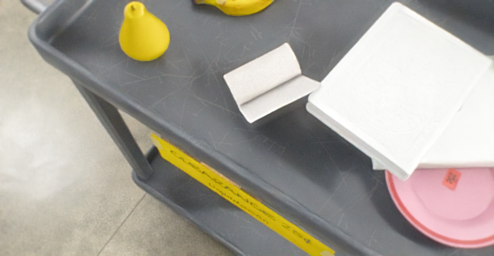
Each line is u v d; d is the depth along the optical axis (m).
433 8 0.722
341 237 0.528
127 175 1.445
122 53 0.678
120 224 1.381
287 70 0.610
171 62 0.673
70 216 1.389
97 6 0.713
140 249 1.352
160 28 0.637
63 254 1.343
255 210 0.655
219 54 0.680
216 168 0.598
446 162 0.567
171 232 1.373
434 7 0.723
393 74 0.587
